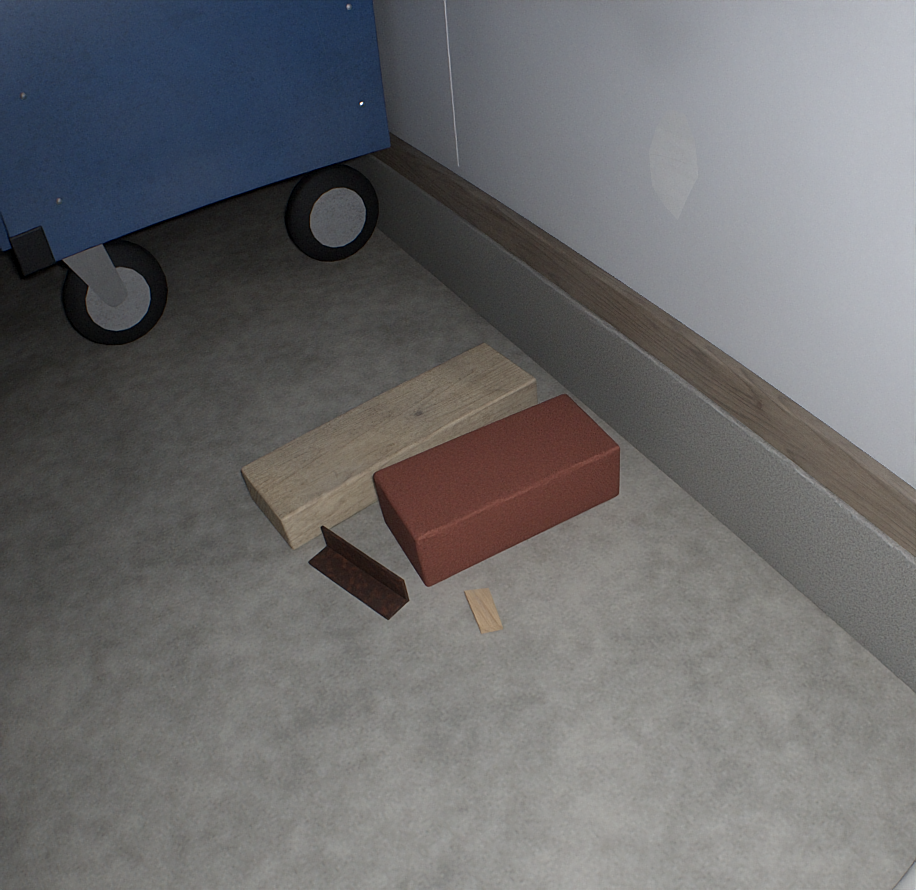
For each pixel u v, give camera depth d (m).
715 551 0.695
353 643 0.613
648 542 0.699
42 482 0.720
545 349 0.840
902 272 0.469
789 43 0.455
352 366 0.860
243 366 0.857
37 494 0.708
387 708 0.575
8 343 0.891
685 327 0.657
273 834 0.502
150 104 0.715
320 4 0.770
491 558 0.679
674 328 0.655
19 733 0.533
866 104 0.434
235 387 0.831
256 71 0.769
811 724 0.581
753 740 0.571
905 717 0.587
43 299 0.964
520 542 0.690
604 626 0.636
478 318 0.932
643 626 0.637
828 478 0.584
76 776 0.515
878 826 0.527
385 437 0.722
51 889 0.456
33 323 0.923
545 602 0.650
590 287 0.726
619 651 0.620
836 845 0.517
